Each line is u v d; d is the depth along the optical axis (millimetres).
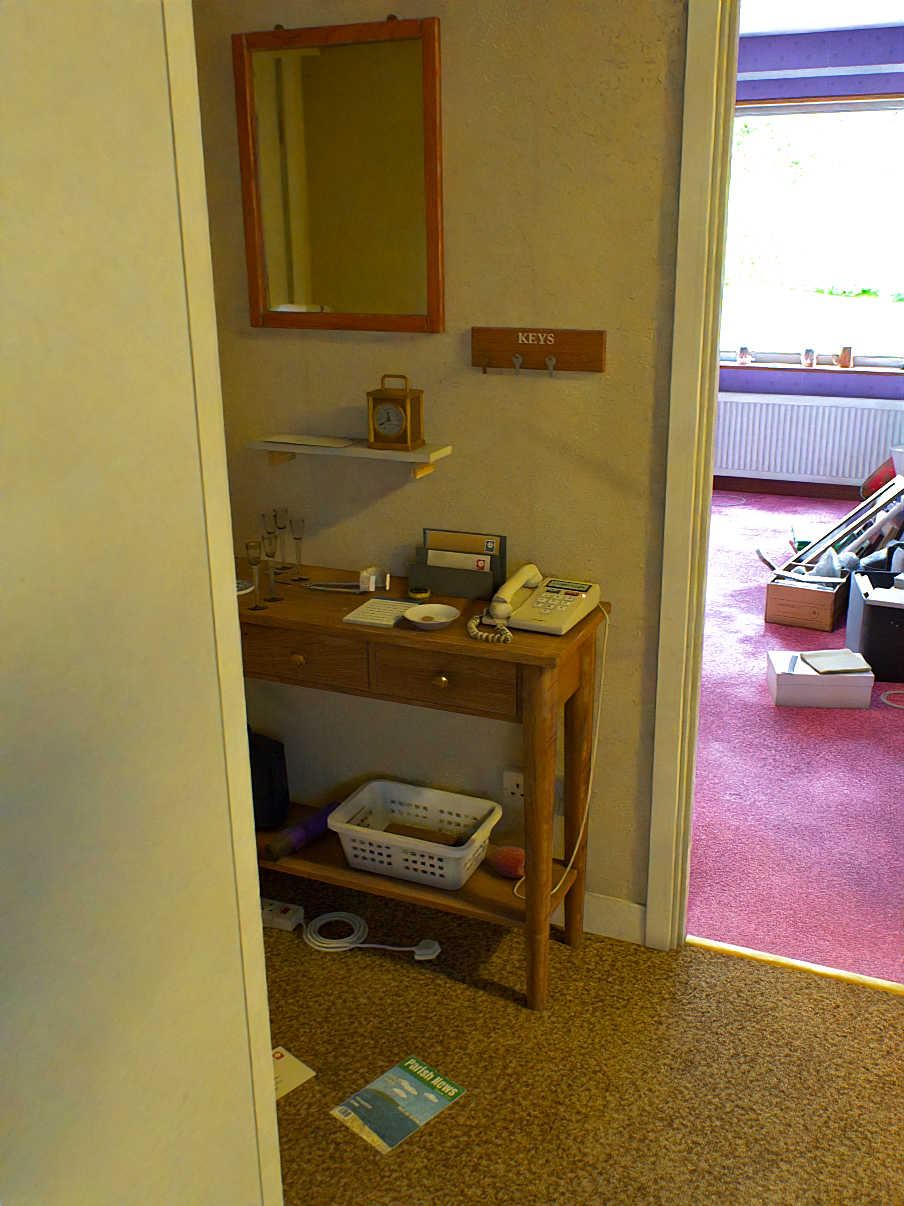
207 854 1072
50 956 881
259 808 2709
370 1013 2402
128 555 916
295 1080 2219
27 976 859
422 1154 2042
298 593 2473
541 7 2112
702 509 2293
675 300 2156
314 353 2514
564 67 2127
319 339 2498
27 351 790
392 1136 2078
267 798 2672
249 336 2567
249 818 1199
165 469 948
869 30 5812
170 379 942
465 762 2671
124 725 935
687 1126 2096
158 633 964
